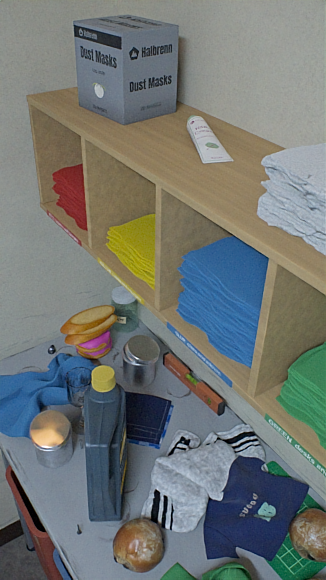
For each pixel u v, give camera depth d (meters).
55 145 1.201
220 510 1.100
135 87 0.945
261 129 0.928
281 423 0.738
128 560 0.979
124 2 1.141
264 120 0.915
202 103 1.038
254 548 1.031
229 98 0.969
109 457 1.004
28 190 1.273
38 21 1.086
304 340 0.774
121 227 1.071
